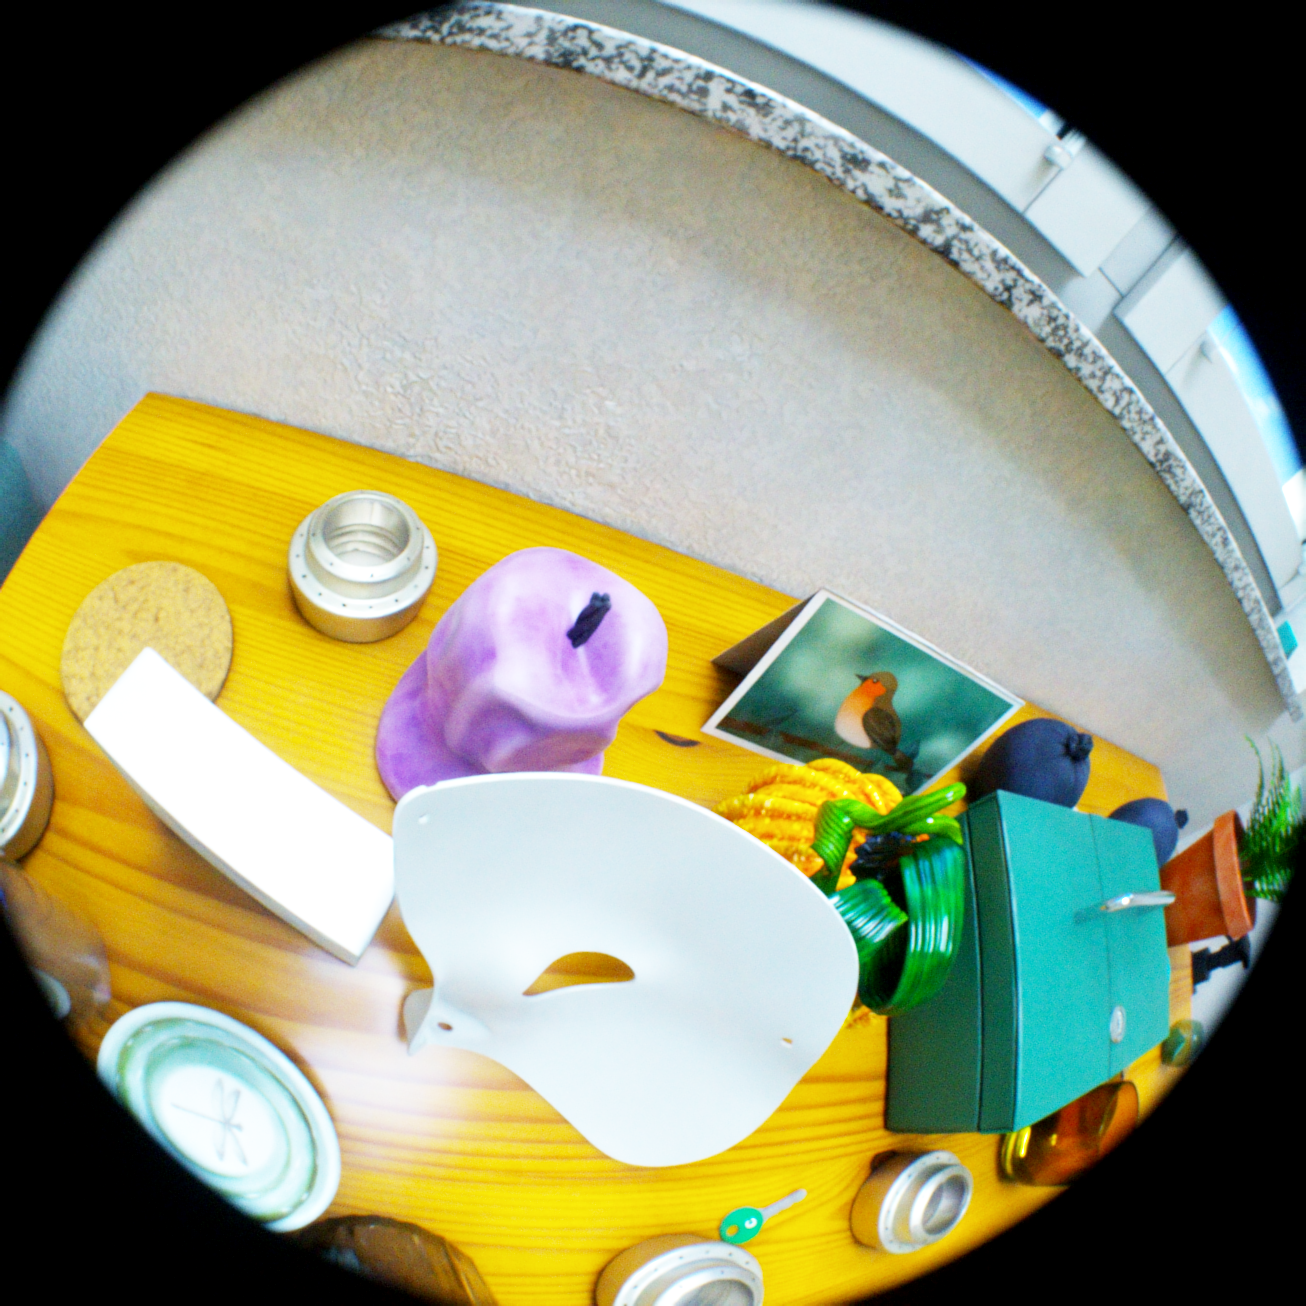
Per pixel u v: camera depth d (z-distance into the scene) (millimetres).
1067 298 313
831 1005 167
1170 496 295
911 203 172
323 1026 177
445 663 186
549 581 185
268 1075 148
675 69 136
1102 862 289
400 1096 174
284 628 252
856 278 232
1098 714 531
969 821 281
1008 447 297
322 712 242
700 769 312
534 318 264
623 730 305
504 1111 188
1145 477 289
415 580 265
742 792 280
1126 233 234
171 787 120
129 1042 121
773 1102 176
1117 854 303
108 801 175
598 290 251
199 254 206
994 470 312
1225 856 367
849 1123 235
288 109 149
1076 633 427
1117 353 336
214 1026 143
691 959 186
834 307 247
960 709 304
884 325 251
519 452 334
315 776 228
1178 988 431
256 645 241
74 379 250
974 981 236
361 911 130
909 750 327
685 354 278
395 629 272
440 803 128
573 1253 156
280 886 123
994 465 309
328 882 130
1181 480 249
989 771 370
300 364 277
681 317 261
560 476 348
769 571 403
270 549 267
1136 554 345
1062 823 285
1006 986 218
